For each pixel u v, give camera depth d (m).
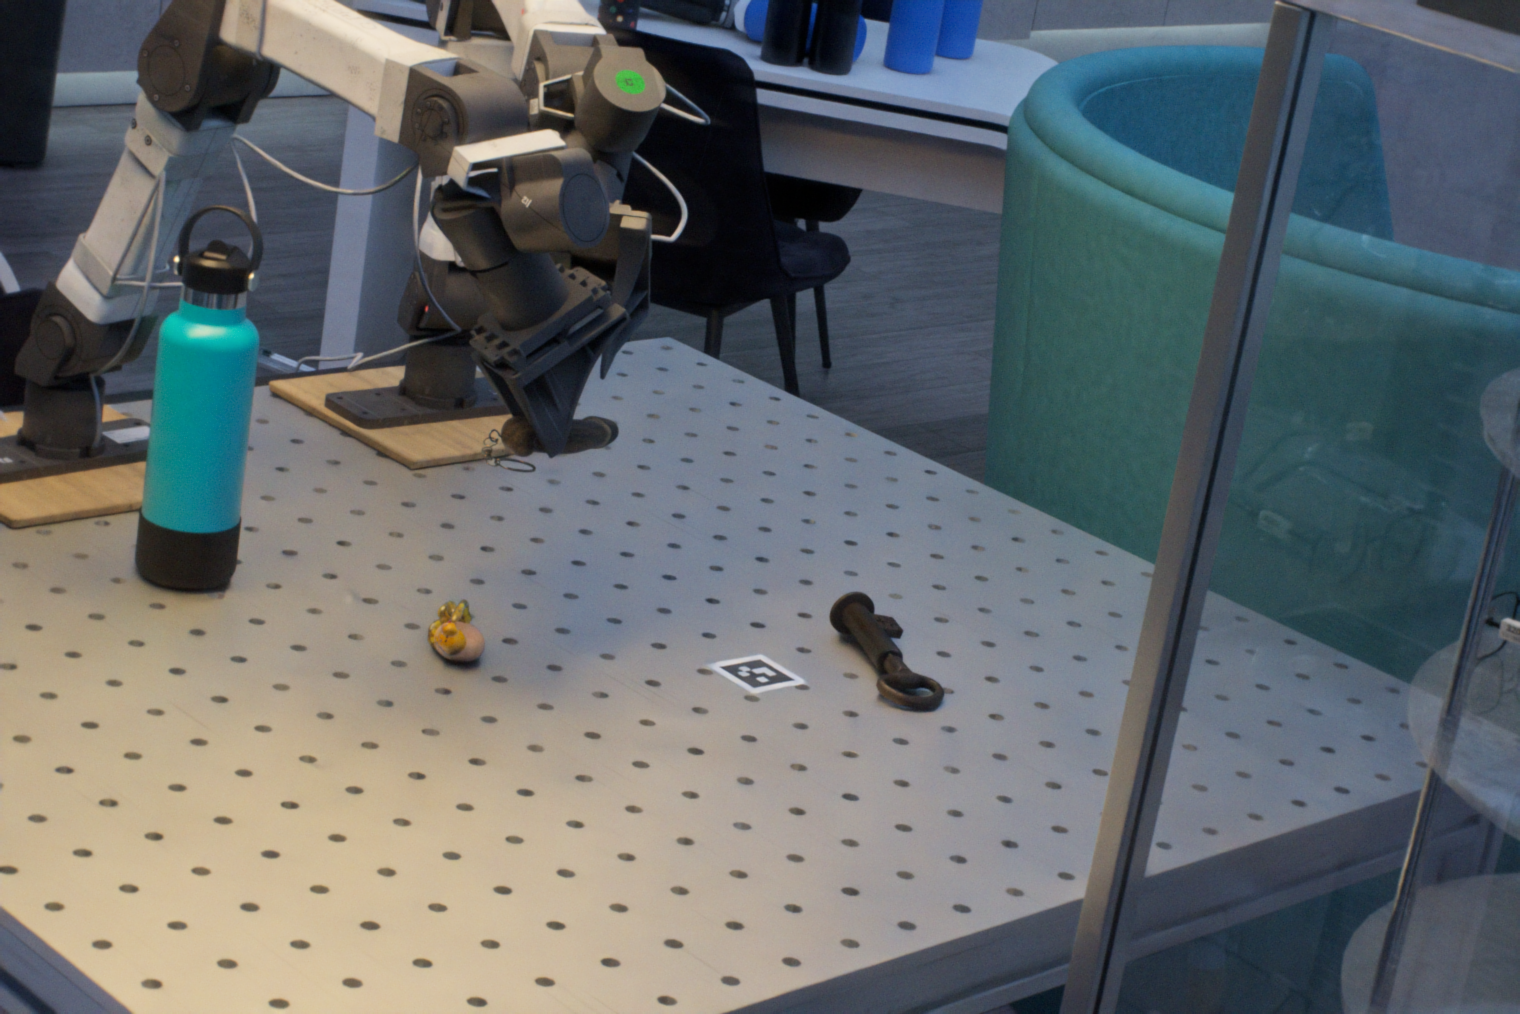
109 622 2.321
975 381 6.376
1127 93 3.547
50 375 2.525
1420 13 1.664
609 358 2.417
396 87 2.273
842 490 2.846
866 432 3.013
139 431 2.652
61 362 2.519
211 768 2.120
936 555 2.730
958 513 2.836
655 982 1.938
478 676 2.332
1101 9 9.564
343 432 2.787
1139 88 3.569
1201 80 3.652
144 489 2.390
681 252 5.069
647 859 2.093
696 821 2.159
